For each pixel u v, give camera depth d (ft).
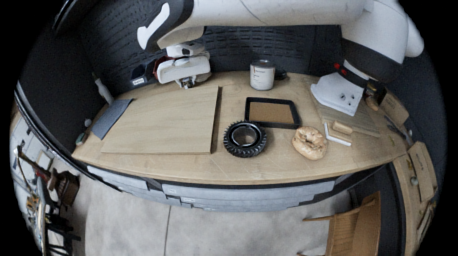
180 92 1.467
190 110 1.199
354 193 2.686
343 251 1.060
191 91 1.443
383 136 0.804
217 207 2.015
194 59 1.227
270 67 1.158
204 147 0.909
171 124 1.102
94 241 2.006
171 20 0.336
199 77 1.562
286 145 0.913
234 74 1.753
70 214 2.340
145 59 1.564
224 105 1.273
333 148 0.840
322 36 1.097
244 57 1.635
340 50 1.163
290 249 2.348
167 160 0.921
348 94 0.903
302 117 1.086
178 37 0.709
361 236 0.650
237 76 1.698
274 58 1.593
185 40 0.798
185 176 0.830
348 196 2.866
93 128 1.408
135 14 0.852
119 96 2.018
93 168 1.397
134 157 0.963
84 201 3.157
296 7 0.170
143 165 0.905
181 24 0.381
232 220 3.136
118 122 1.280
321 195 1.783
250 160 0.867
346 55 0.295
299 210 3.042
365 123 0.895
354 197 2.635
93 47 0.992
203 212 3.332
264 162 0.847
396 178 0.572
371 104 1.098
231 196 1.148
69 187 2.847
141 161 0.931
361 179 1.249
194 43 1.042
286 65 1.656
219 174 0.823
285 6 0.184
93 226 2.475
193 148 0.912
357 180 1.246
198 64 1.305
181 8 0.273
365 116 0.964
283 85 1.474
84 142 1.235
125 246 2.342
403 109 0.626
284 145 0.915
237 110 1.205
